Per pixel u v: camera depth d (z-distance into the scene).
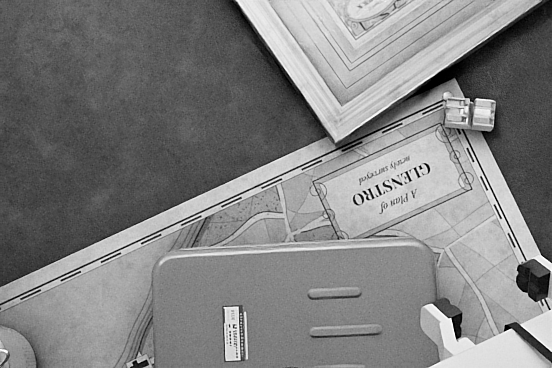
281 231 0.858
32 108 0.885
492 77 0.863
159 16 0.888
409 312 0.717
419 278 0.720
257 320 0.723
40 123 0.883
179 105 0.877
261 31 0.860
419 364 0.712
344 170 0.861
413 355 0.713
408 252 0.722
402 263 0.722
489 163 0.854
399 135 0.862
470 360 0.524
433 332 0.573
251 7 0.864
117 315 0.858
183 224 0.864
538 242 0.844
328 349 0.717
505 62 0.864
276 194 0.862
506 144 0.856
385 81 0.848
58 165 0.877
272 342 0.720
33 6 0.897
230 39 0.882
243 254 0.730
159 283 0.731
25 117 0.885
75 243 0.868
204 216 0.864
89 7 0.893
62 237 0.869
